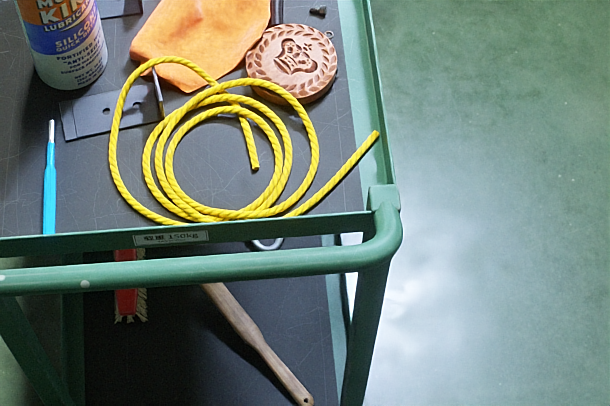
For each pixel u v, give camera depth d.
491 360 1.977
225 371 1.825
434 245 2.076
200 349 1.841
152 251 1.918
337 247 1.104
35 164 1.223
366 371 1.587
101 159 1.226
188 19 1.282
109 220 1.193
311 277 1.900
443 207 2.111
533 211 2.109
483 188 2.129
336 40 1.299
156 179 1.216
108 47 1.292
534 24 2.302
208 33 1.295
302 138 1.240
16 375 1.952
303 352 1.841
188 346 1.843
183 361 1.831
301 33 1.284
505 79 2.240
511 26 2.298
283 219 1.153
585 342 1.992
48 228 1.175
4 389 1.940
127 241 1.166
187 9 1.277
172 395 1.805
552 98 2.222
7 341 1.381
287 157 1.221
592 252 2.072
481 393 1.949
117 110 1.234
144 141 1.237
